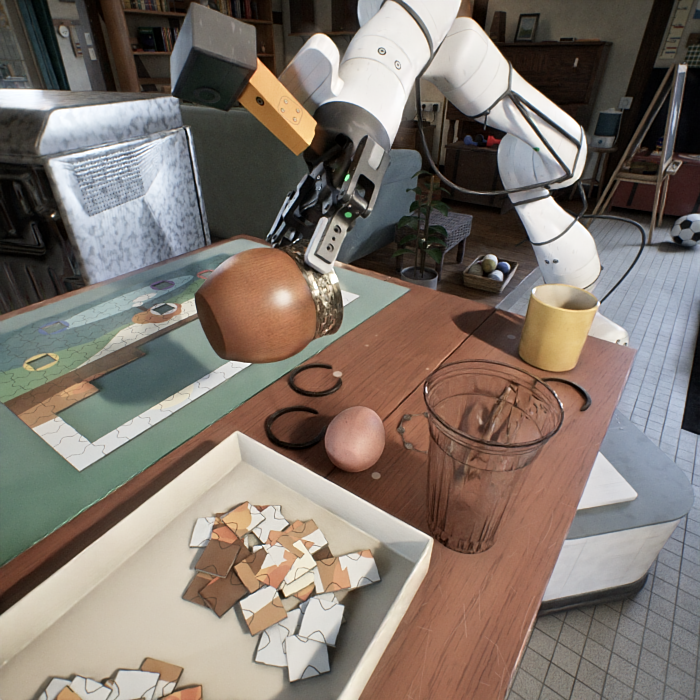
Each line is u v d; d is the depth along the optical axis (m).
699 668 0.936
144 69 4.289
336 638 0.306
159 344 0.638
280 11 5.271
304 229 0.408
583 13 3.659
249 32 0.316
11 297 1.267
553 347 0.571
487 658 0.308
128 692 0.282
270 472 0.431
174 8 4.214
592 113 3.896
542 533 0.389
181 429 0.492
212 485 0.426
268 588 0.335
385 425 0.504
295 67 0.356
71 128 1.055
